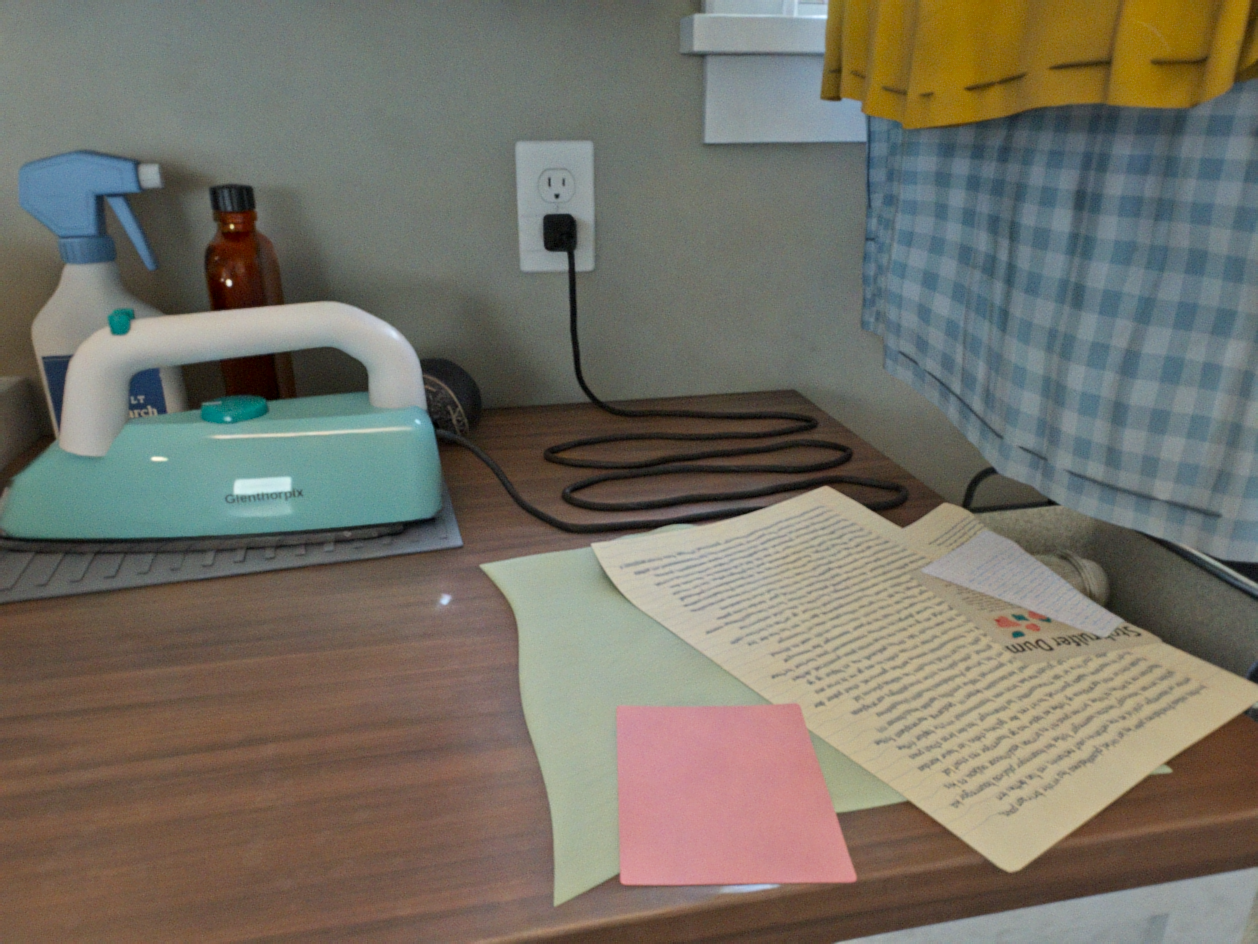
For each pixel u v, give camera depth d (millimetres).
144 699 452
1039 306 586
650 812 377
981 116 480
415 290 845
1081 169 547
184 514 589
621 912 332
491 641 501
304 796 388
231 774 401
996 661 481
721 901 338
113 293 715
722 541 612
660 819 373
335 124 783
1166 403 496
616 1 796
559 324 884
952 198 661
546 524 643
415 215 822
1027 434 612
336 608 534
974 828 370
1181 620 878
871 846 362
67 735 427
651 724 430
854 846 362
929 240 689
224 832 369
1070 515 960
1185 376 482
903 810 381
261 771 403
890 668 475
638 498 686
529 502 679
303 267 818
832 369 962
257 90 763
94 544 588
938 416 1009
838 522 638
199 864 354
